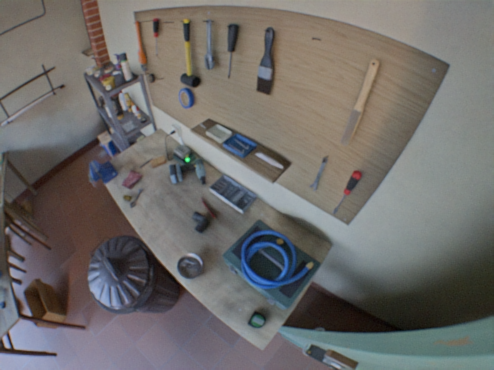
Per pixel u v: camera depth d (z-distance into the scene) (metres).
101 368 0.780
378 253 0.838
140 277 0.898
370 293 1.102
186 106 0.984
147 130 1.886
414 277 0.768
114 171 1.188
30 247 1.263
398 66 0.395
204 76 0.840
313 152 0.727
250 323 0.686
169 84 1.065
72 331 0.902
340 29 0.426
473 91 0.312
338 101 0.555
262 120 0.789
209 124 0.962
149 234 0.943
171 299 1.245
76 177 2.089
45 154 1.815
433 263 0.650
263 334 0.680
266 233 0.904
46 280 1.114
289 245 0.872
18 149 1.413
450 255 0.574
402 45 0.360
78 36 1.573
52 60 1.430
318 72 0.538
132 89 1.566
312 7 0.440
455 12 0.248
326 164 0.721
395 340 0.168
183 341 1.146
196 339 1.178
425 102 0.399
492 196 0.379
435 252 0.618
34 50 1.164
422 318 0.914
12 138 1.296
